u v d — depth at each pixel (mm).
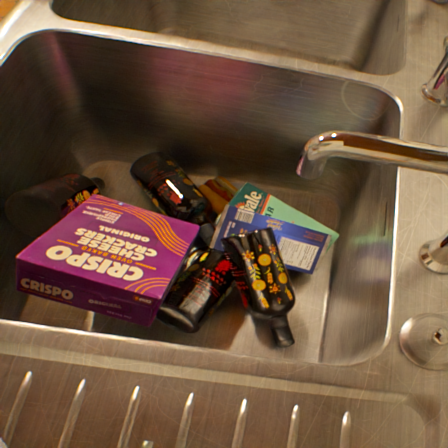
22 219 560
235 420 373
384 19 831
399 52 644
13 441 333
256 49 960
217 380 383
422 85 580
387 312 444
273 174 775
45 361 363
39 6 526
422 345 419
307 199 813
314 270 704
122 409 360
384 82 576
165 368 376
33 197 541
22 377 354
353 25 909
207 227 694
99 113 659
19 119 541
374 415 397
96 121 675
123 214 604
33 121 572
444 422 400
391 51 701
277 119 646
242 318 697
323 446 378
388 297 451
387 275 470
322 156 313
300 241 688
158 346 381
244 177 790
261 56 554
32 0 529
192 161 758
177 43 538
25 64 523
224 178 748
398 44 662
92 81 598
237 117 649
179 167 723
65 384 359
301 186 802
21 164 569
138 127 684
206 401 375
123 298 502
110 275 497
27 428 339
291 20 910
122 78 590
